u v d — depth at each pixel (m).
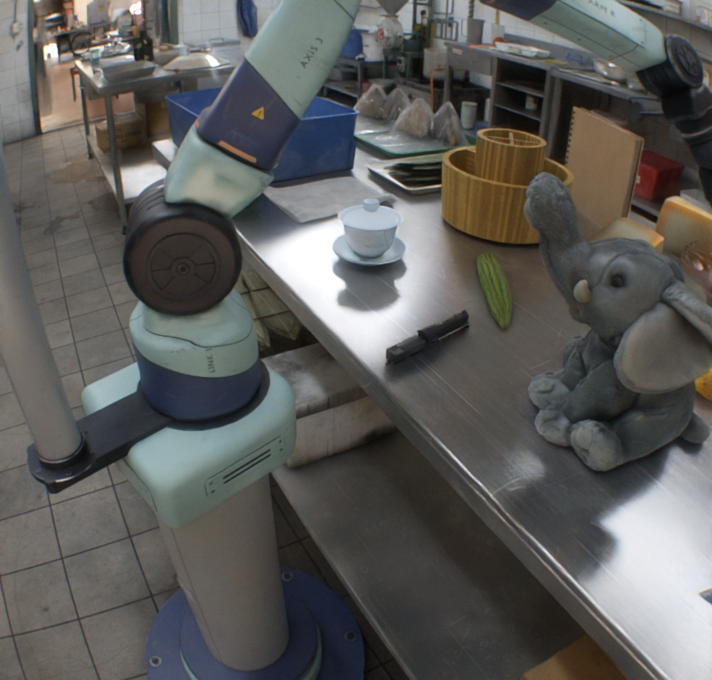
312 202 1.092
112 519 1.439
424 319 0.768
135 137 3.621
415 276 0.865
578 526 0.488
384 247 0.870
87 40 11.442
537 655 0.955
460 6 4.390
